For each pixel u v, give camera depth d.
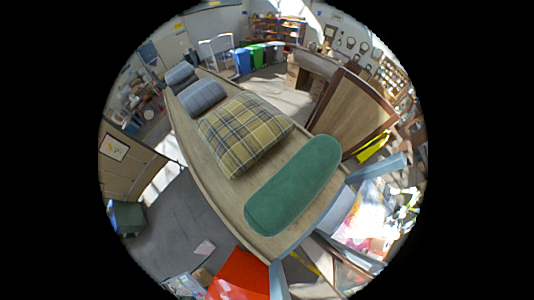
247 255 1.128
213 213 1.532
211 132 0.402
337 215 1.256
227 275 0.611
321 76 1.726
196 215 1.504
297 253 1.253
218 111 0.445
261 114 0.425
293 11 1.890
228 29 3.227
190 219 1.469
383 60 1.261
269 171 0.449
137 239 1.063
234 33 3.641
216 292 0.442
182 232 1.358
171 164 1.863
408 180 1.443
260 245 0.336
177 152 1.966
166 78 0.574
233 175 0.372
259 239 0.346
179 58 3.049
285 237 0.346
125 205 0.941
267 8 2.196
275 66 3.230
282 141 0.500
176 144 2.045
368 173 0.283
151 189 1.636
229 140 0.374
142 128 2.411
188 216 1.487
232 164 0.368
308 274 1.053
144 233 1.193
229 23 2.901
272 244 0.337
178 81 0.621
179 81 0.629
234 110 0.430
